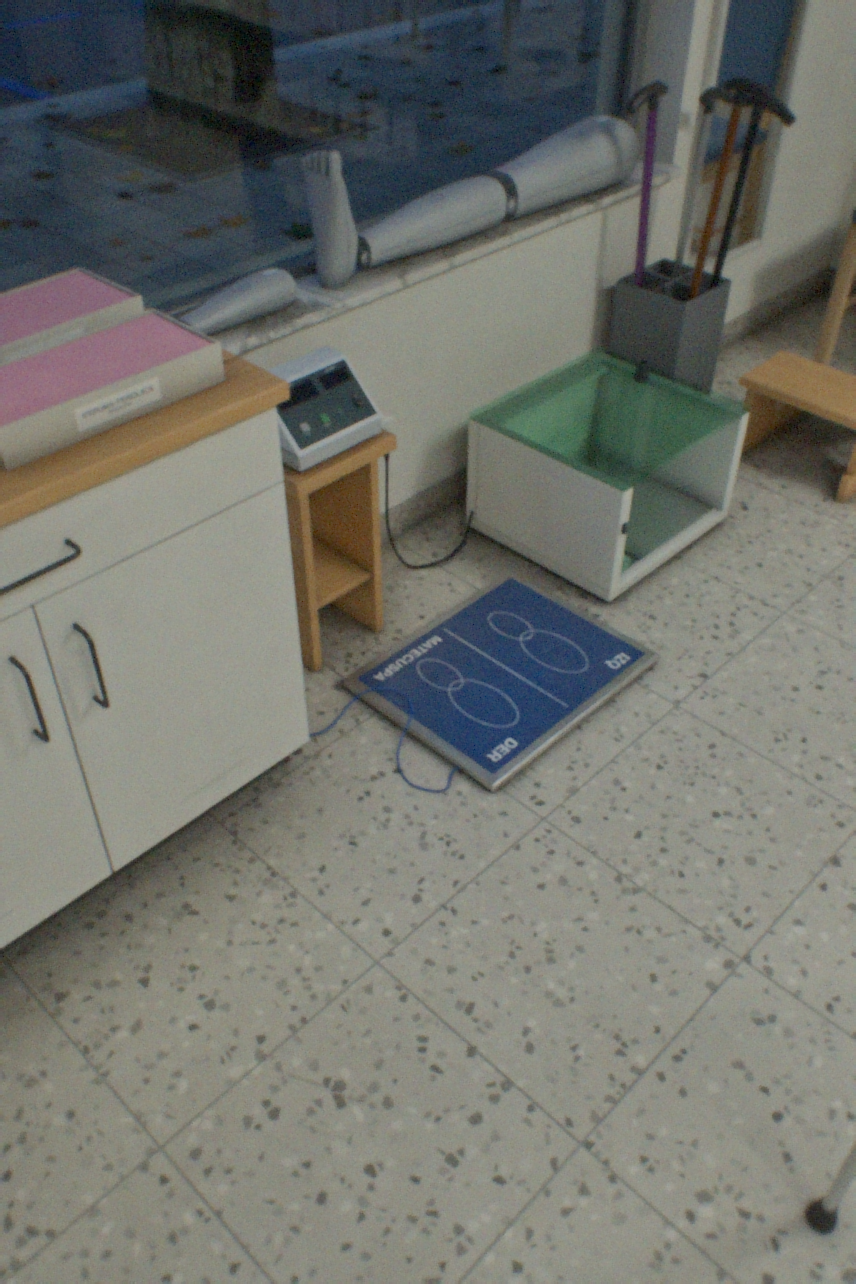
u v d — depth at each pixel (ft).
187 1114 4.931
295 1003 5.354
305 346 6.807
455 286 7.557
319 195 6.502
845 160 10.880
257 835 6.147
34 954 5.558
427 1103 4.974
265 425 4.867
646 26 8.352
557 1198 4.660
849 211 11.312
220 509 4.906
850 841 6.130
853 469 8.573
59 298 4.995
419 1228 4.566
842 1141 4.849
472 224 7.359
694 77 8.432
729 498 8.368
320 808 6.298
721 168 7.728
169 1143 4.832
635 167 8.702
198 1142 4.835
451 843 6.108
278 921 5.713
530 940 5.631
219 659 5.368
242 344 6.312
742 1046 5.190
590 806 6.317
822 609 7.700
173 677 5.191
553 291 8.396
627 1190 4.686
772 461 9.204
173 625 5.031
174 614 5.003
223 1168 4.750
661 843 6.113
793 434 9.546
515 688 6.963
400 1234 4.548
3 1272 4.433
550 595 7.693
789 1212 4.620
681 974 5.483
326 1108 4.955
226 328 6.371
